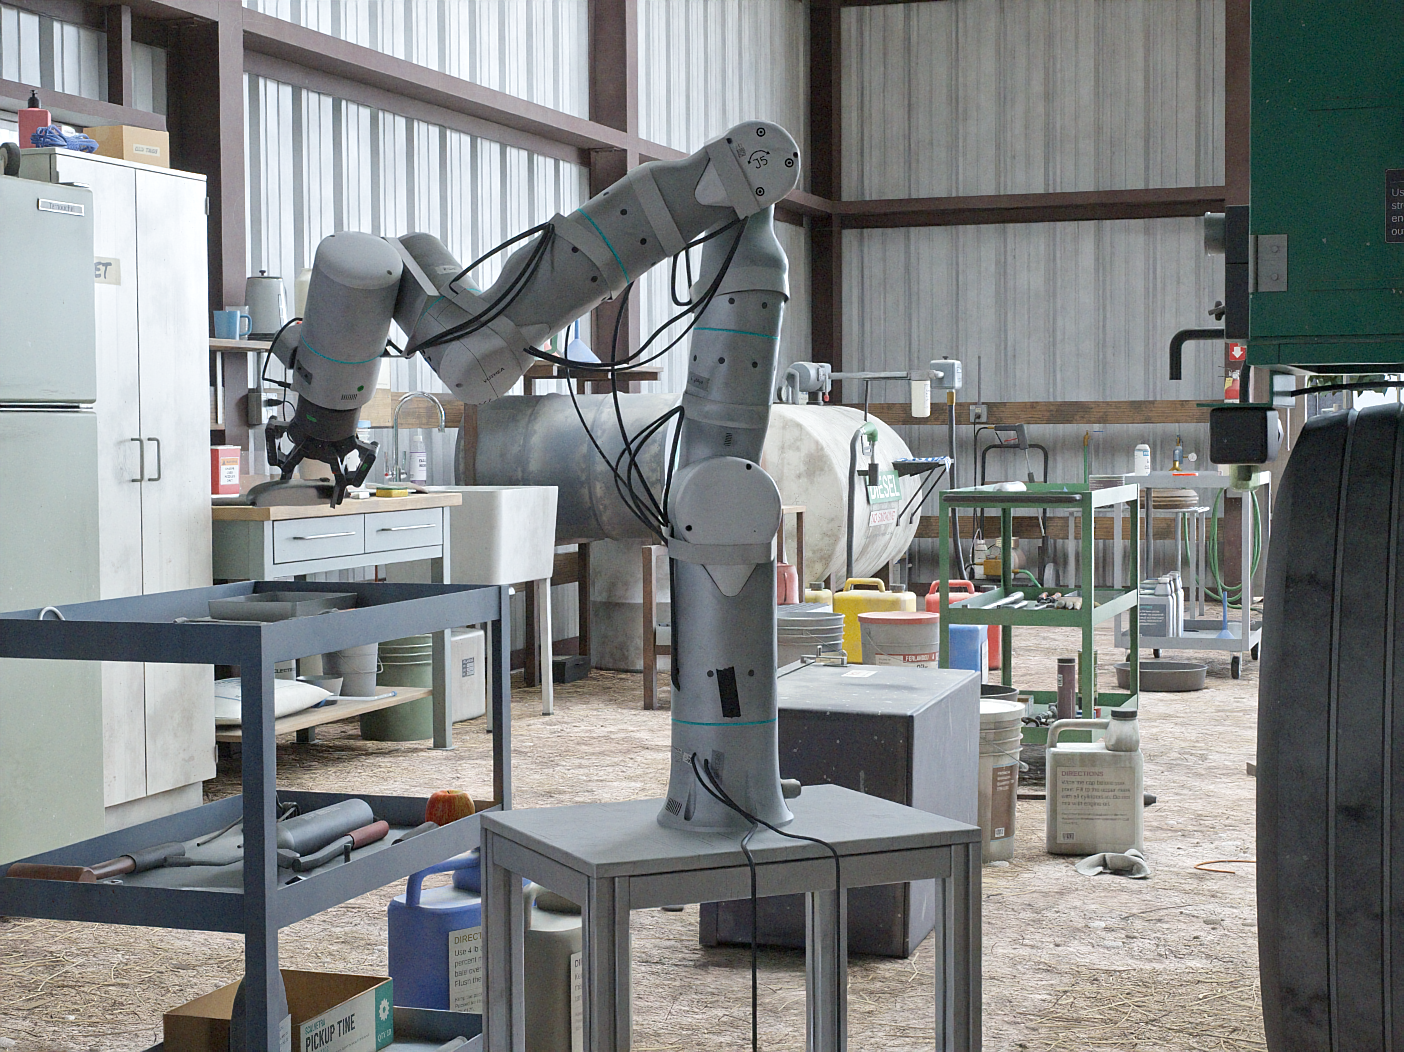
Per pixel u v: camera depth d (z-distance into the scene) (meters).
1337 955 2.957
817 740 4.660
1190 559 12.458
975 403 14.064
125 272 6.119
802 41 14.354
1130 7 13.848
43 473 5.064
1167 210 13.824
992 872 5.500
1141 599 9.735
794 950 4.713
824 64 14.482
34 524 5.035
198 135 7.568
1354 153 2.795
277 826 3.214
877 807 2.757
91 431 5.236
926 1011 4.215
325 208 8.541
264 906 2.798
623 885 2.427
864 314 14.476
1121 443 13.981
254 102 8.077
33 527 5.031
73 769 5.180
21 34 6.779
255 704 2.790
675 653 2.632
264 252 8.122
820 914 2.896
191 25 7.412
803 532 10.207
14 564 4.968
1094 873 5.478
